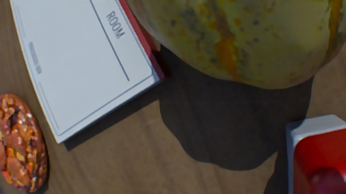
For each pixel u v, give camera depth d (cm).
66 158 17.6
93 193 17.2
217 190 14.2
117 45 13.8
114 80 14.1
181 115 14.4
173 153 14.8
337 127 9.2
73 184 17.8
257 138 13.2
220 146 13.9
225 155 13.8
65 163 17.8
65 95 15.4
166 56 14.2
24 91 18.5
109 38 13.9
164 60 14.3
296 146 8.9
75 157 17.3
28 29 16.1
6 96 18.3
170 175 15.0
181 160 14.7
